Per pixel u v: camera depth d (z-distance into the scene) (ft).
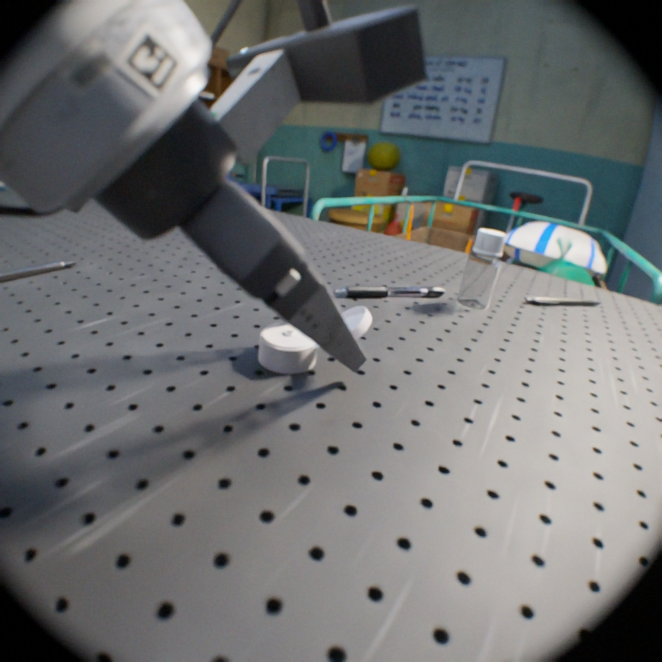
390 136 10.386
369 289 1.277
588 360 1.006
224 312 1.045
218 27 0.484
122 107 0.305
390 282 1.499
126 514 0.437
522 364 0.941
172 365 0.766
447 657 0.321
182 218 0.443
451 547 0.444
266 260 0.411
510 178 8.949
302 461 0.561
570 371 0.931
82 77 0.276
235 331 0.942
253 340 0.908
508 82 8.262
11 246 1.458
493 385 0.829
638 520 0.482
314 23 0.427
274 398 0.700
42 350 0.753
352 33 0.340
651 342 1.211
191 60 0.339
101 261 1.364
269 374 0.775
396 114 10.039
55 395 0.625
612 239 3.877
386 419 0.677
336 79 0.406
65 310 0.945
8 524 0.385
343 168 11.349
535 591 0.388
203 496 0.481
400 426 0.663
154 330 0.900
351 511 0.501
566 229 4.334
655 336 1.272
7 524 0.385
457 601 0.378
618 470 0.589
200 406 0.661
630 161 7.294
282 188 11.449
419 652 0.326
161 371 0.741
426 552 0.436
